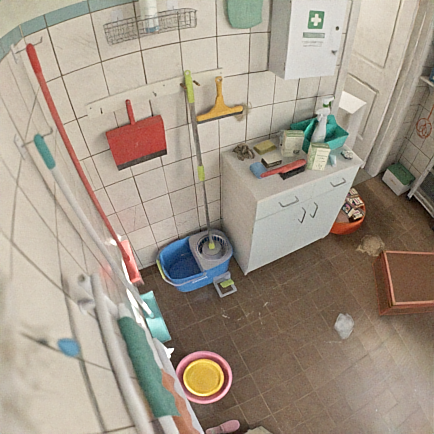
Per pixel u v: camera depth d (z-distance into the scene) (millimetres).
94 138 1077
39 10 578
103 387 492
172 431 491
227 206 1751
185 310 1798
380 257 1798
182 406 722
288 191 1308
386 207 2288
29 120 616
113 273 1225
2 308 184
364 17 1685
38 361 306
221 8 853
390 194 2387
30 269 411
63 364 378
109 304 622
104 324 473
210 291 1880
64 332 446
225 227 1976
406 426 1166
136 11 745
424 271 1645
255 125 1422
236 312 1783
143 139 1125
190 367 1487
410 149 2252
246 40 1009
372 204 2312
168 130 1224
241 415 1365
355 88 2227
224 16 885
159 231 1754
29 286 384
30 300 368
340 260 1984
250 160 1424
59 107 892
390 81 1788
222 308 1803
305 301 1806
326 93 1431
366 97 2144
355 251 2025
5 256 335
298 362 1554
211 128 1321
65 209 784
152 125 1079
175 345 1651
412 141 2190
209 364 1526
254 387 1473
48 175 697
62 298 511
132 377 748
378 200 2341
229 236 1962
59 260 586
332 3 837
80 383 401
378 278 1796
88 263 846
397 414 1234
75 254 735
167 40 886
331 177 1414
